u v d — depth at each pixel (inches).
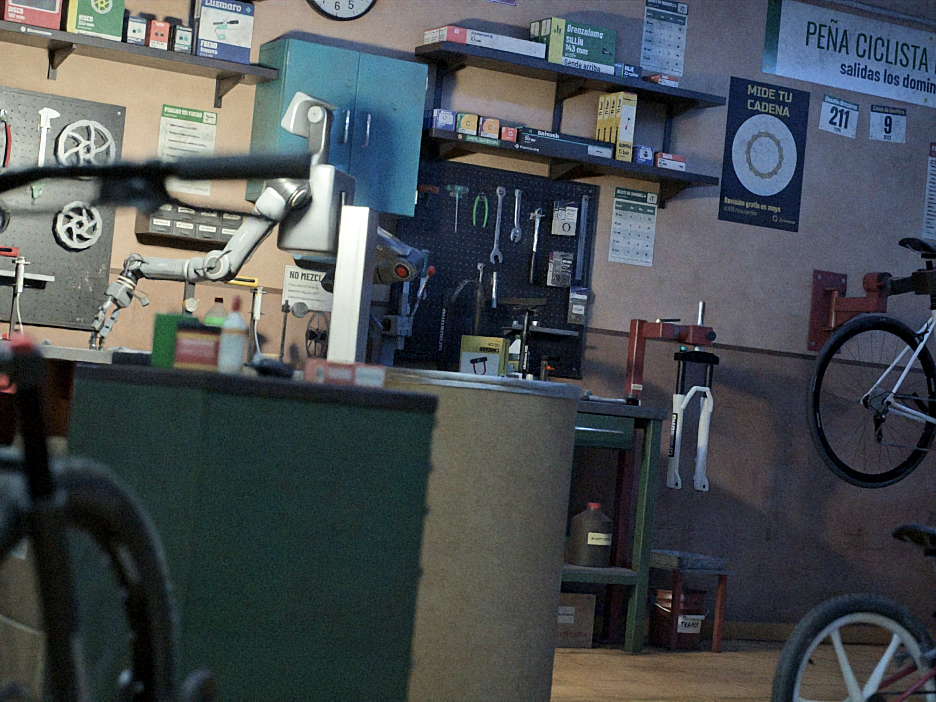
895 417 350.59
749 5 333.73
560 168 312.37
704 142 329.69
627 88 313.91
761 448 336.40
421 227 303.36
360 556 132.11
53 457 90.37
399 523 133.48
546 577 212.19
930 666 179.49
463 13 307.22
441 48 295.52
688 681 268.26
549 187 314.32
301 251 255.31
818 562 342.73
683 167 318.26
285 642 129.57
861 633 347.20
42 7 267.42
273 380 128.72
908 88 350.69
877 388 315.44
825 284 342.01
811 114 340.46
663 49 325.29
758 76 334.87
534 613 210.83
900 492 351.42
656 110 324.94
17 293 261.43
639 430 324.30
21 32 263.90
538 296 313.65
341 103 286.34
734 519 333.89
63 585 85.09
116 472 137.67
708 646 317.38
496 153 307.23
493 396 208.15
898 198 350.13
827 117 342.03
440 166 305.69
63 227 275.32
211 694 105.65
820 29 340.97
